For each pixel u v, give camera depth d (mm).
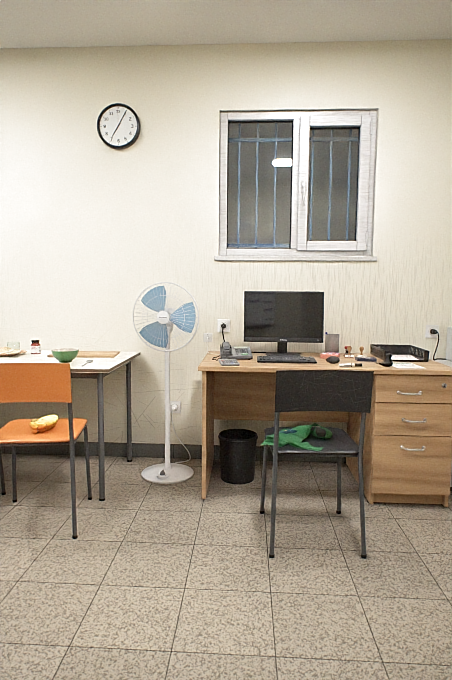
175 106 3098
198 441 3314
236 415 3201
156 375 3284
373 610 1741
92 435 3353
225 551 2131
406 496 2616
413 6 2634
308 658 1509
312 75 3032
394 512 2529
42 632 1614
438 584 1901
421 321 3146
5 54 3127
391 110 3026
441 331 3145
